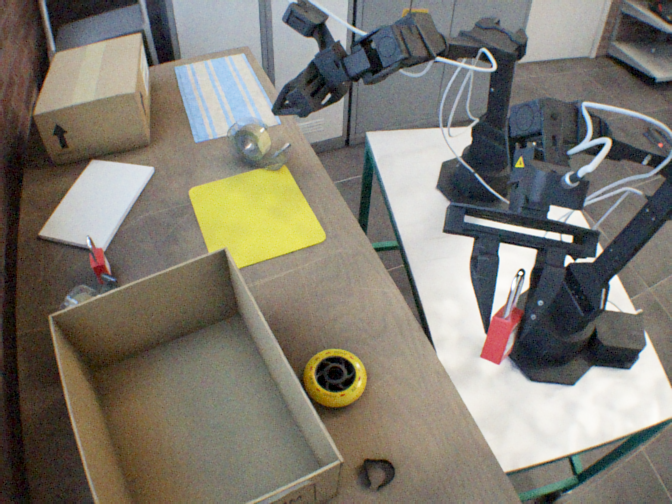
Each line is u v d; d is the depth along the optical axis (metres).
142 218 0.853
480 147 1.073
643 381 0.817
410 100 2.192
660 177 2.226
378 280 0.774
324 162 2.191
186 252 0.804
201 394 0.640
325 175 0.930
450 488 0.565
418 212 1.095
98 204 0.862
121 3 1.783
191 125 1.029
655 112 2.658
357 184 2.102
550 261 0.437
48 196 0.891
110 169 0.925
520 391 0.817
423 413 0.633
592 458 1.329
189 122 1.040
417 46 0.586
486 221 1.082
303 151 0.976
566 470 1.311
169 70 1.195
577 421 0.774
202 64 1.206
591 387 0.816
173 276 0.602
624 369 0.837
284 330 0.714
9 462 0.606
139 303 0.604
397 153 1.227
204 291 0.651
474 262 0.481
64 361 0.521
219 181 0.913
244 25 1.639
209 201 0.878
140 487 0.551
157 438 0.596
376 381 0.663
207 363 0.671
